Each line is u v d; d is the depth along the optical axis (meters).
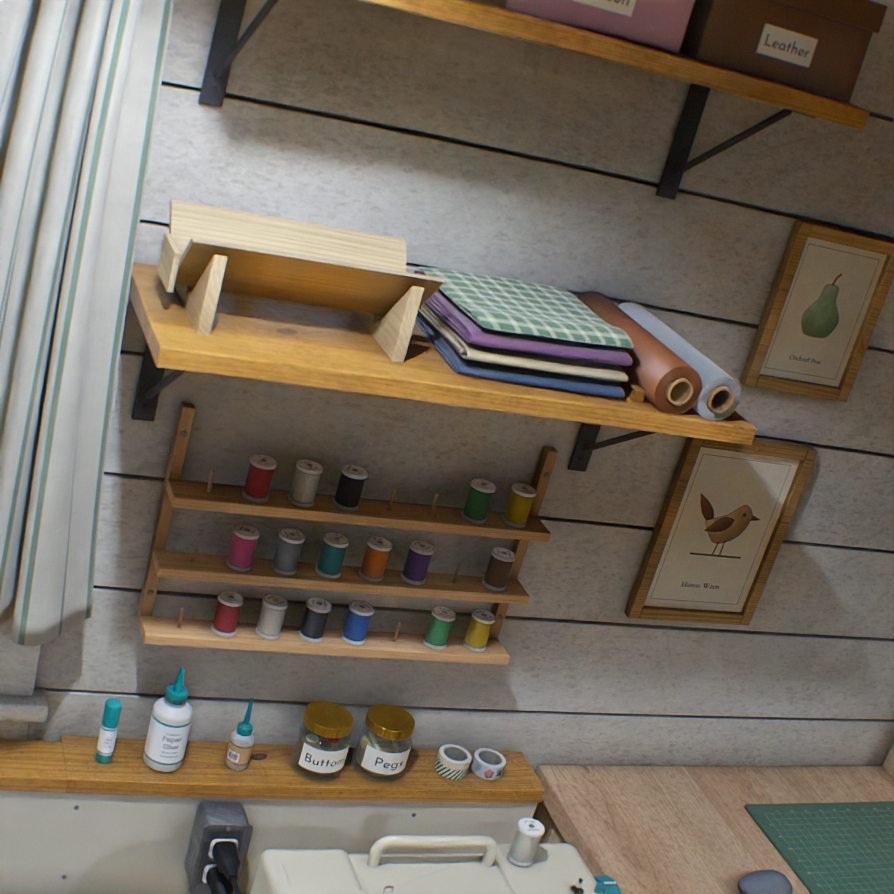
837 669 2.012
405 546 1.682
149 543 1.573
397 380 1.307
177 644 1.574
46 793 1.581
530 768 1.851
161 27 1.271
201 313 1.266
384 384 1.304
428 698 1.795
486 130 1.482
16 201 1.265
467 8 1.170
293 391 1.547
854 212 1.673
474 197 1.512
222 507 1.516
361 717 1.776
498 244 1.546
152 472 1.536
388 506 1.605
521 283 1.521
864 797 2.037
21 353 1.335
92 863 1.646
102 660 1.620
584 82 1.491
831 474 1.844
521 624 1.789
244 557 1.560
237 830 1.630
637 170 1.558
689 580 1.835
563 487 1.716
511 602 1.694
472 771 1.808
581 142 1.522
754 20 1.279
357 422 1.588
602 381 1.424
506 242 1.548
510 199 1.526
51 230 1.286
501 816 1.817
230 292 1.333
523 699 1.846
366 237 1.416
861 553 1.925
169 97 1.362
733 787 1.973
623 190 1.564
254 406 1.540
